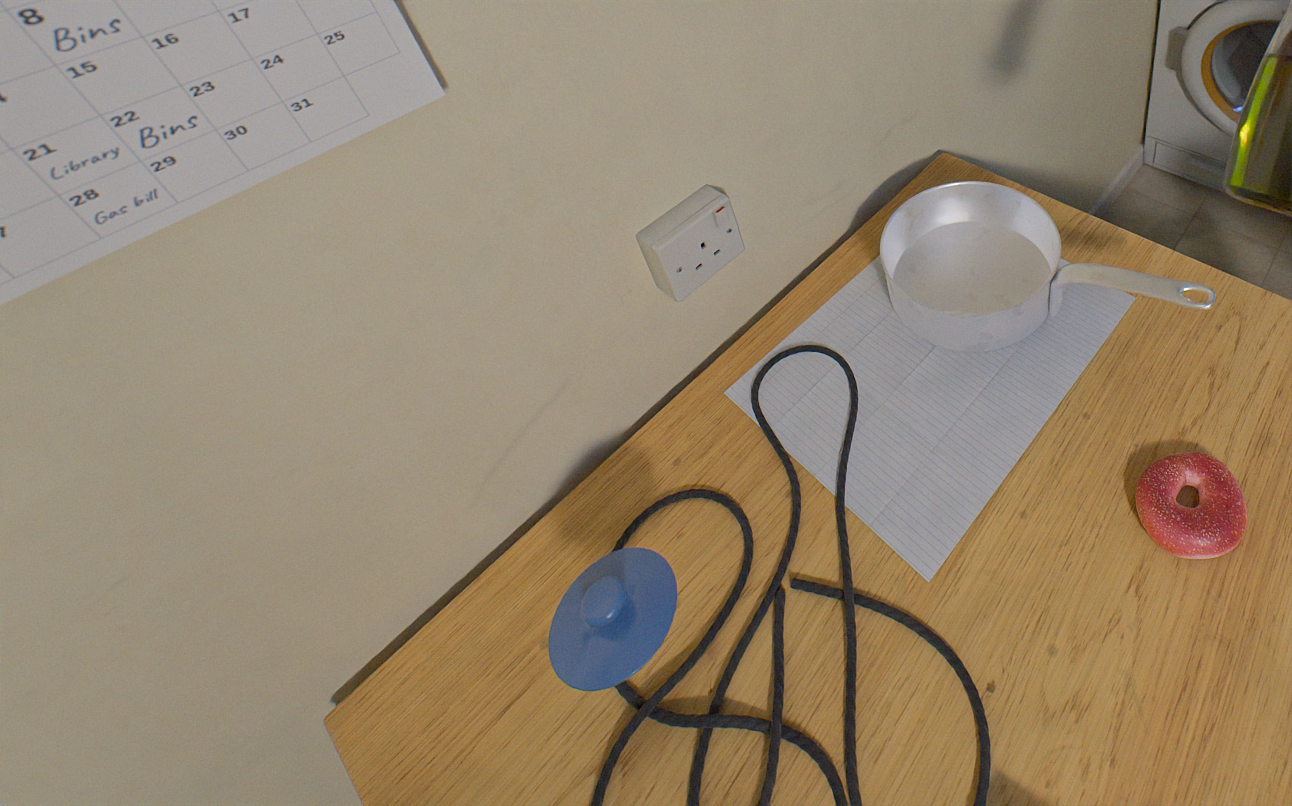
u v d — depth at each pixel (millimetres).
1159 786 507
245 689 536
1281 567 614
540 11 566
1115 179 1920
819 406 761
